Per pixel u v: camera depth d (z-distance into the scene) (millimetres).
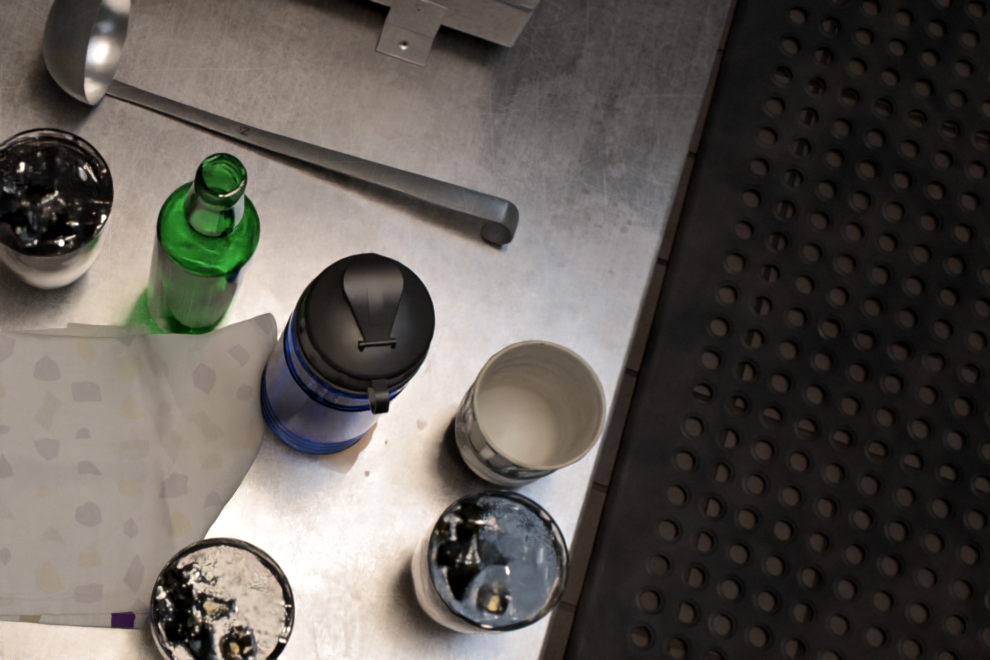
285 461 1010
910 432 1959
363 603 991
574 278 1046
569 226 1054
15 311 1026
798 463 1956
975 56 2080
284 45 1076
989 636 1915
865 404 1965
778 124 2047
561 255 1049
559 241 1051
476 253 1047
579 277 1046
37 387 1003
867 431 1957
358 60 1076
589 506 1933
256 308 1033
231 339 987
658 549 1913
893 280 2004
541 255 1049
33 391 1002
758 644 1902
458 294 1040
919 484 1944
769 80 2061
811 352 1978
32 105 1059
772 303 1990
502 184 1059
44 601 978
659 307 1983
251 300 1034
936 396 1982
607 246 1052
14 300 1028
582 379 939
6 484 985
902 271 2007
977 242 2020
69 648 978
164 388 1000
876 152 2043
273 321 1014
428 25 1065
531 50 1083
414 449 1015
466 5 1029
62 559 984
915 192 2033
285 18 1081
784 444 1949
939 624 1905
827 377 1971
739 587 1917
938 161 2056
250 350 989
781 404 1961
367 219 1050
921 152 2046
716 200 2019
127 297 1031
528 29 1086
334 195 1053
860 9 2090
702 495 1930
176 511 982
